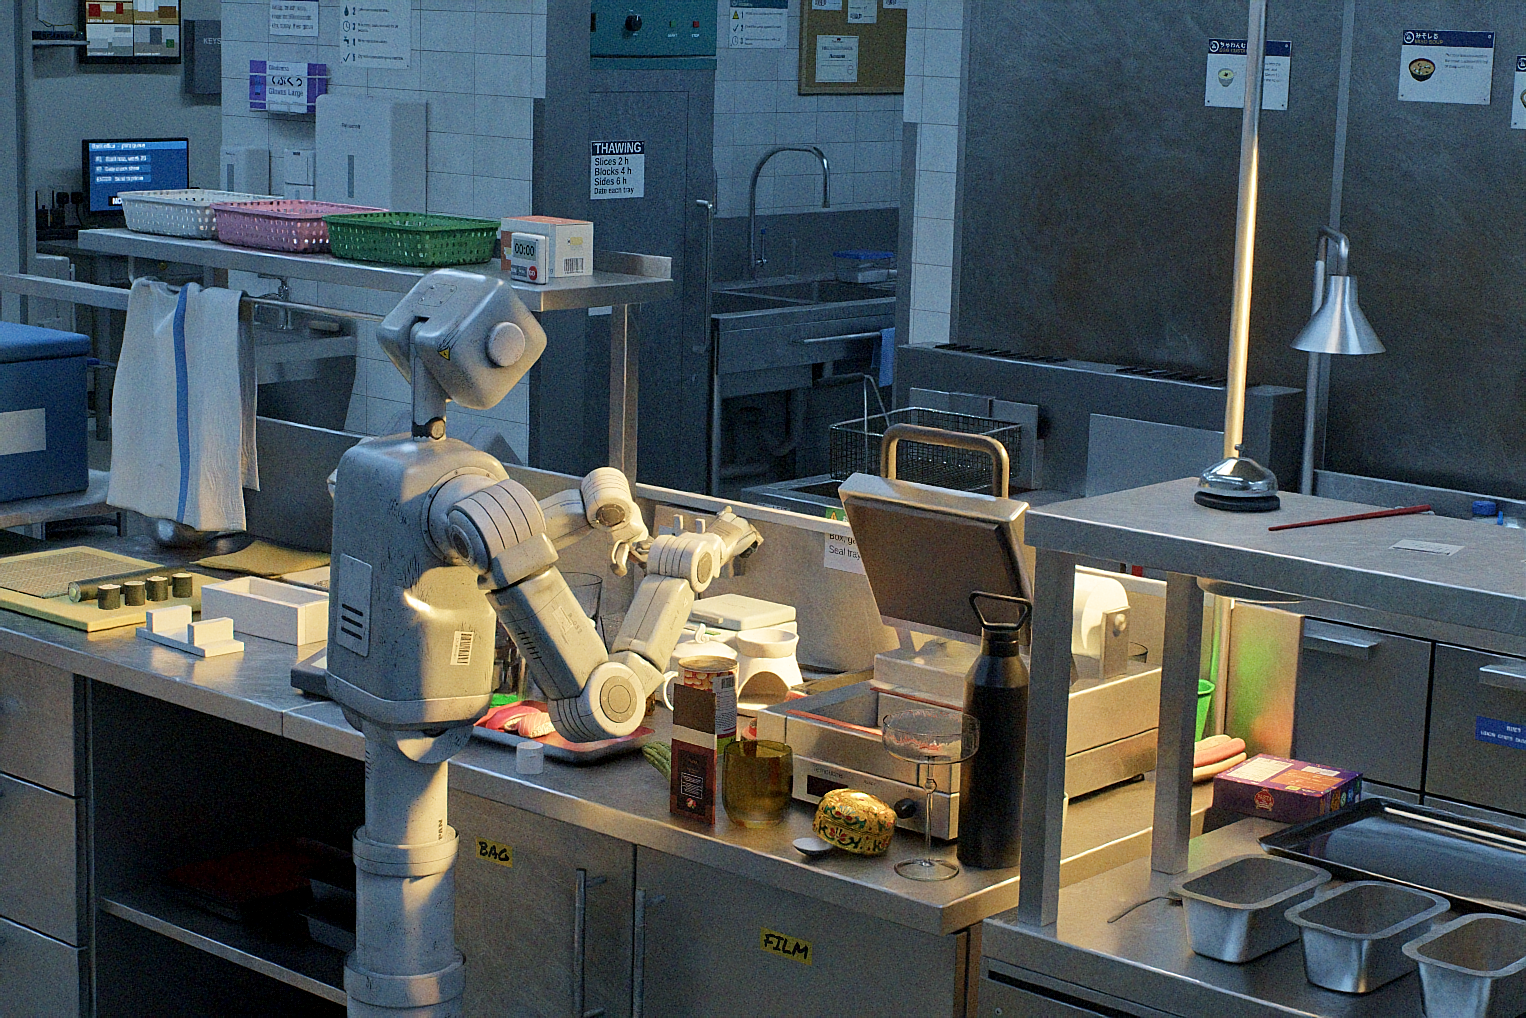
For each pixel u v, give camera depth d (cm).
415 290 302.5
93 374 1122.2
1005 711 288.9
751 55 858.5
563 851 320.2
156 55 1115.0
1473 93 504.1
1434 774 449.1
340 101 693.0
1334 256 527.1
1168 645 288.6
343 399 722.2
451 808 332.4
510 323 295.1
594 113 714.3
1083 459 546.4
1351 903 268.0
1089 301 566.0
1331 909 265.1
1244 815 323.4
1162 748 290.6
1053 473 551.7
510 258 390.7
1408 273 517.6
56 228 1081.6
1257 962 265.7
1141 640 342.1
